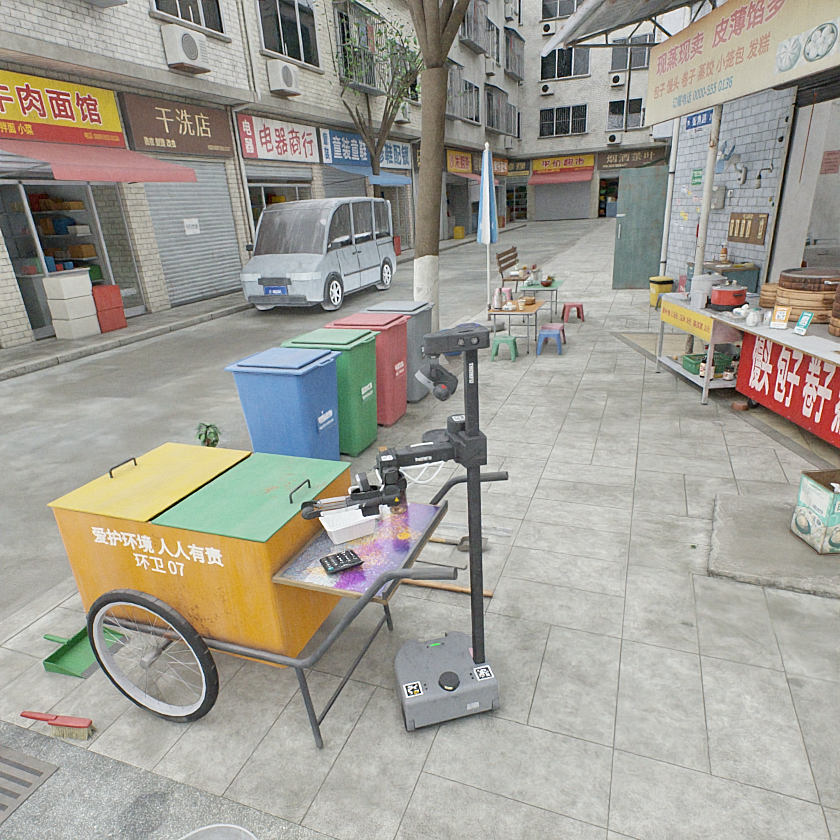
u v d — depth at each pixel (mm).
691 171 8340
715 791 1831
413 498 3705
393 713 2163
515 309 6835
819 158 6227
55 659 2522
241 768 1993
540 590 2778
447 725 2101
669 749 1970
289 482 2172
